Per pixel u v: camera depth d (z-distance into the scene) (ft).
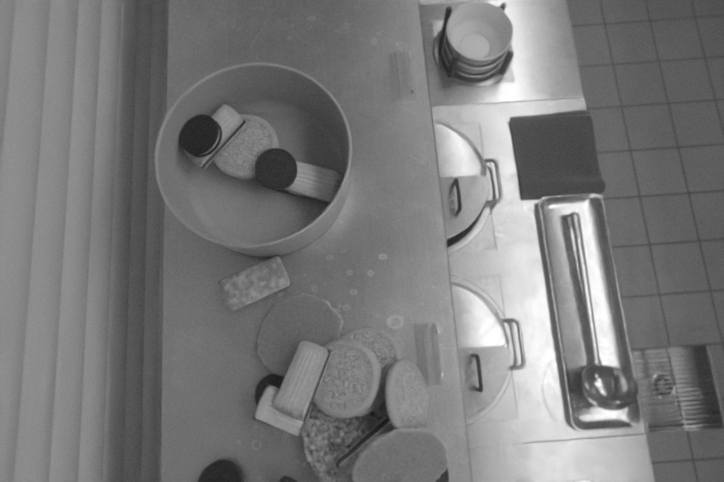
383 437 1.418
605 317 3.101
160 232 2.906
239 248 1.549
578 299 3.126
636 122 6.578
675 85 6.692
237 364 1.687
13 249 1.663
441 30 3.543
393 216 1.796
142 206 2.664
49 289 1.833
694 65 6.754
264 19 1.975
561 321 3.096
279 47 1.947
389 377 1.488
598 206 3.235
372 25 1.966
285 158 1.713
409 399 1.531
